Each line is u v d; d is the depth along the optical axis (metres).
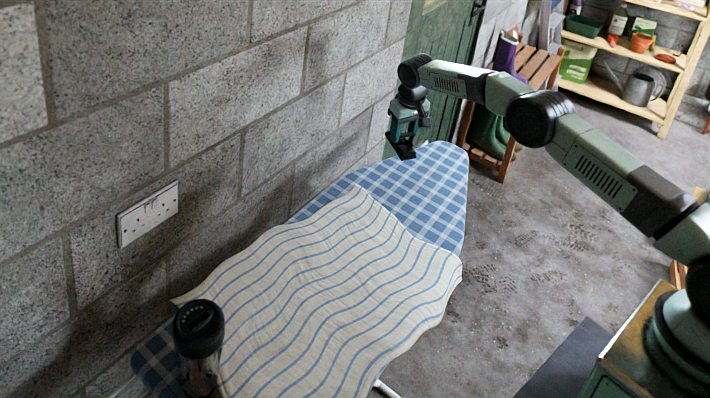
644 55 3.391
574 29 3.646
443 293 1.115
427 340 1.883
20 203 0.782
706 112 3.486
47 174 0.806
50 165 0.806
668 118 3.311
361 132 1.771
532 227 2.491
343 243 1.217
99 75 0.830
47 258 0.855
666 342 0.729
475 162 2.954
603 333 1.012
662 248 0.746
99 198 0.909
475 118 2.906
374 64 1.682
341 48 1.467
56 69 0.765
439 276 1.145
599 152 0.831
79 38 0.781
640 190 0.773
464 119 2.848
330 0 1.336
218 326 0.804
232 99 1.133
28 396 0.911
